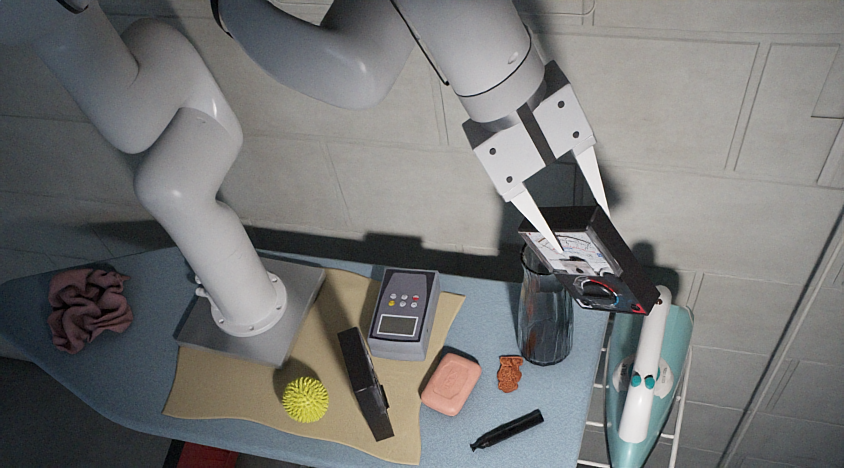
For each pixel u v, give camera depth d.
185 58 0.891
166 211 0.954
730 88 0.915
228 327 1.192
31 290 1.329
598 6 0.868
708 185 1.057
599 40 0.906
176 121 0.954
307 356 1.180
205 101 0.950
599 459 1.926
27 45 1.170
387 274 1.162
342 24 0.587
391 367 1.147
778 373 1.401
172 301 1.269
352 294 1.216
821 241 1.090
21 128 1.357
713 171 1.036
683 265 1.214
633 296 0.822
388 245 1.372
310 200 1.320
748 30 0.846
